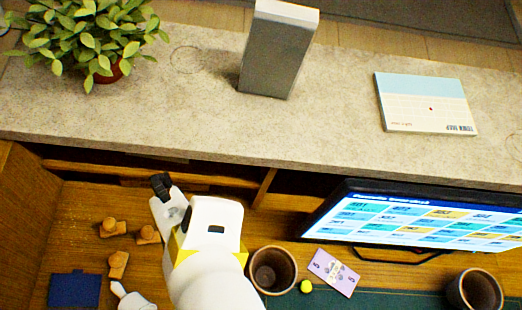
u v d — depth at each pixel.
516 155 0.817
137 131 0.700
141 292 0.893
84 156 0.851
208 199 0.436
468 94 0.874
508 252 1.092
